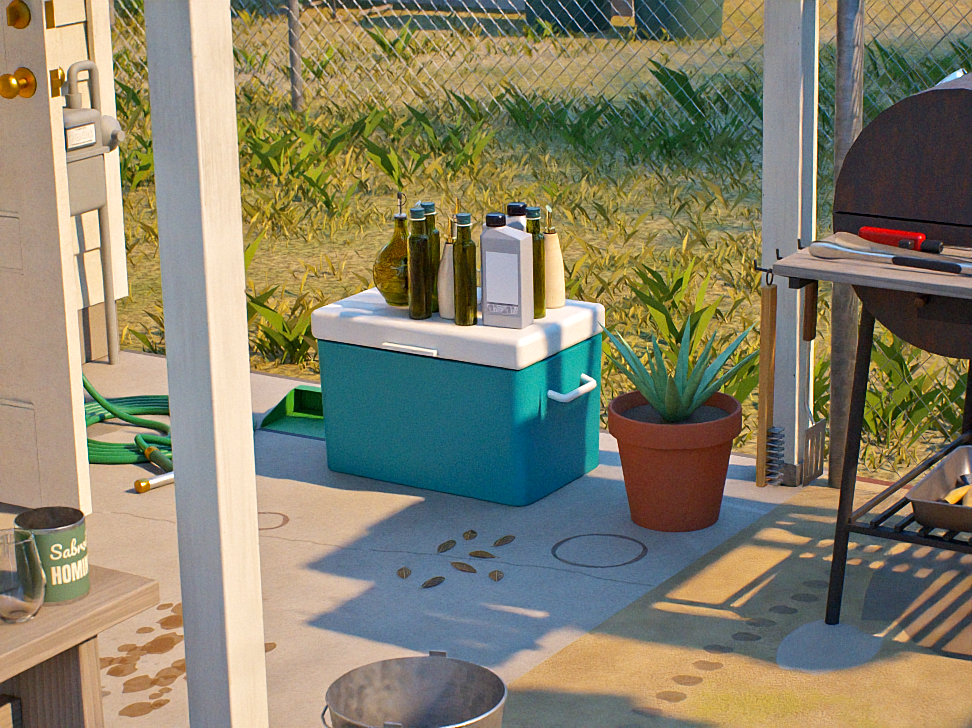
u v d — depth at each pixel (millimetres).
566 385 5158
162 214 3389
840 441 5130
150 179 8549
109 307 6211
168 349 3447
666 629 4420
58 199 4873
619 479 5261
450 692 3692
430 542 4904
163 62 3318
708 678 4199
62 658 3416
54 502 5091
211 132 3339
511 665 4281
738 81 10454
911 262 3847
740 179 8392
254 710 3607
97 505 5177
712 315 6544
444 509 5098
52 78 4810
